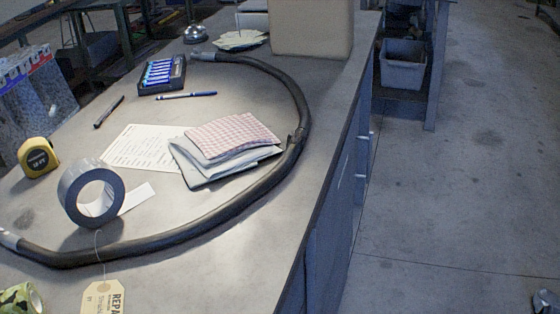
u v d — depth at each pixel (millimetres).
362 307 1435
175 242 517
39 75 2018
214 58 1024
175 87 909
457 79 2947
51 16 2502
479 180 1961
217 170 625
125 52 2617
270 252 506
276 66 982
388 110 2606
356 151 1064
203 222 531
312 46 988
